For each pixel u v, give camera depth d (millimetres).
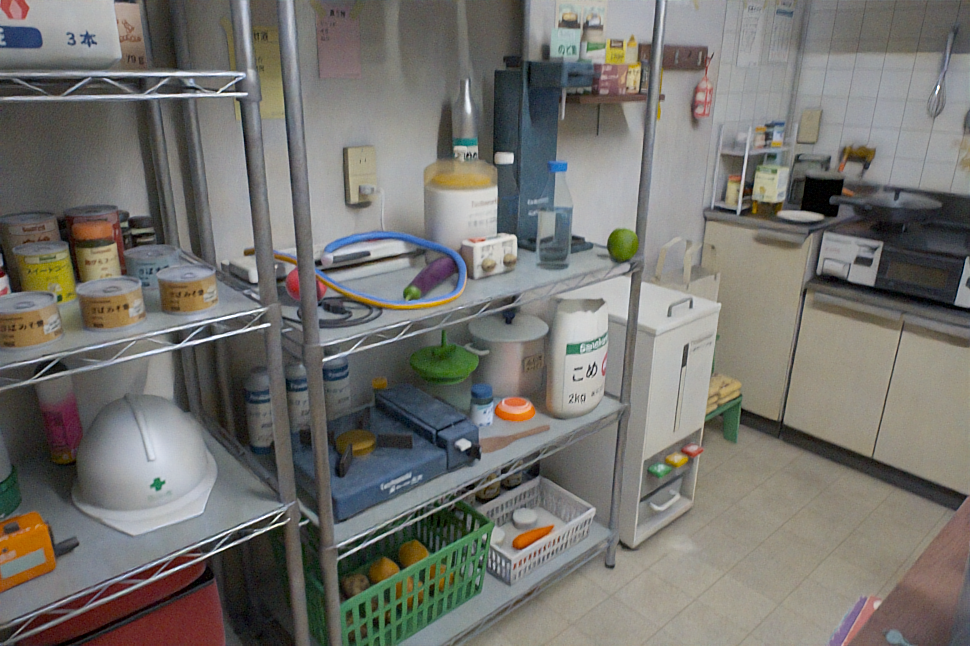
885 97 2519
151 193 1274
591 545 2000
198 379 1391
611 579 1870
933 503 2218
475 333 1736
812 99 2708
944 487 2190
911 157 2499
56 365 1173
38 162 1145
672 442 1950
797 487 2291
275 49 1354
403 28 1530
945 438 2130
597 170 2096
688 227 2519
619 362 1847
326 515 1187
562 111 1547
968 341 2027
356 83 1490
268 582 1685
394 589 1419
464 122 1593
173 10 1186
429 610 1585
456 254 1405
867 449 2316
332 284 1214
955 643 773
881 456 2287
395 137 1591
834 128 2671
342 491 1266
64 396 1184
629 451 1890
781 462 2435
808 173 2440
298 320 1164
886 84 2507
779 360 2481
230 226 1389
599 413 1943
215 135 1323
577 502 1850
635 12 2022
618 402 1752
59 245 1006
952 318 2025
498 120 1624
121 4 1013
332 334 1619
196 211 1308
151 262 1054
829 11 2595
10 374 1200
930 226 2357
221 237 1383
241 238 1411
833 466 2415
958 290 2036
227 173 1357
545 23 1802
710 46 2313
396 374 1781
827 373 2361
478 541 1561
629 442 1883
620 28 1997
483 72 1710
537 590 1808
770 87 2638
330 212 1530
